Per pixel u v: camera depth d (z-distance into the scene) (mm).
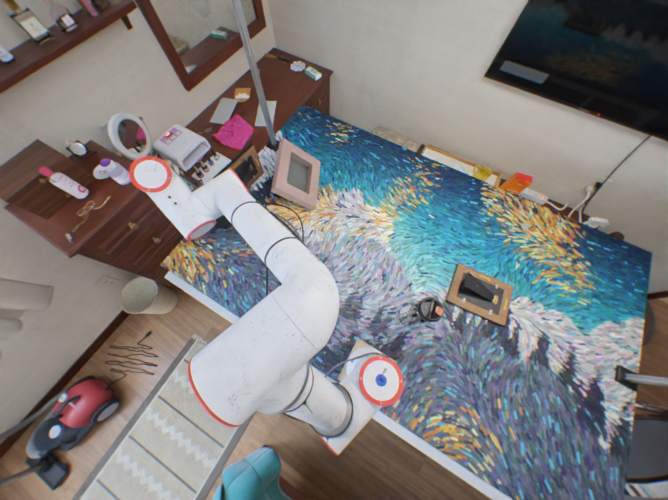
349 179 1093
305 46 1595
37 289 1040
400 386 595
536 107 1205
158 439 1486
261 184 1084
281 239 407
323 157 1139
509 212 1027
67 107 962
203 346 1680
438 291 905
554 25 925
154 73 1159
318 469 1434
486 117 1362
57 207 924
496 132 1398
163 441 1479
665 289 1635
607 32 873
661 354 1655
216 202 535
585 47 929
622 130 1106
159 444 1477
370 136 1185
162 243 1223
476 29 1092
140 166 496
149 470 1431
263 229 429
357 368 647
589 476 706
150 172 501
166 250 1279
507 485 699
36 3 783
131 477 1420
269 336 298
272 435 1496
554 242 976
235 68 1522
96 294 1472
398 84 1473
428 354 826
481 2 1017
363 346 826
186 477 1419
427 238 984
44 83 880
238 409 285
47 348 1378
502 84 1203
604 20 856
